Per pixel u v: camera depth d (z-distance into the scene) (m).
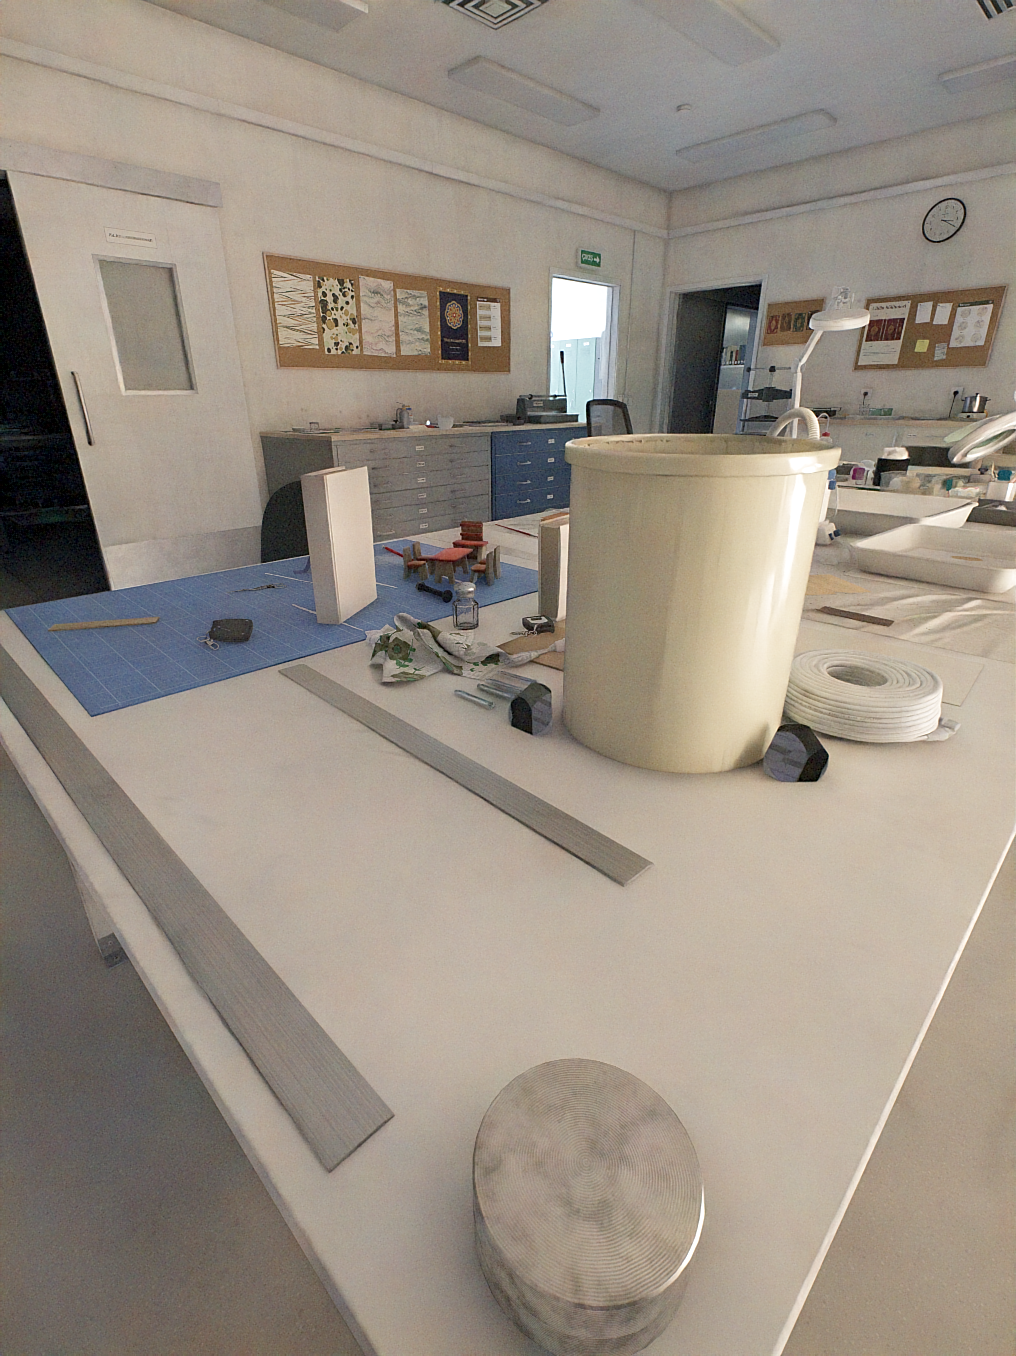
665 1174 0.281
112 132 3.426
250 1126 0.344
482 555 1.434
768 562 0.578
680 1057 0.377
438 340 5.165
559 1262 0.253
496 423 5.377
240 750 0.711
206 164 3.759
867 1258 0.903
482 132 4.947
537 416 5.168
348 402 4.786
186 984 0.427
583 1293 0.244
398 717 0.782
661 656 0.616
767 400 6.199
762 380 6.506
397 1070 0.372
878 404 5.864
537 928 0.470
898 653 0.956
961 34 3.752
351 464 3.936
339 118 4.199
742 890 0.504
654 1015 0.403
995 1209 0.956
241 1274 0.892
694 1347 0.262
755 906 0.488
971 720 0.762
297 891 0.507
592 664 0.668
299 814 0.601
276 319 4.256
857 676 0.790
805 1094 0.357
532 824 0.579
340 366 4.653
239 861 0.541
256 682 0.882
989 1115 1.080
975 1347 0.818
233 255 3.987
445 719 0.776
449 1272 0.286
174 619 1.128
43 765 0.686
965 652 0.959
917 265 5.392
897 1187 0.983
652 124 4.960
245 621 1.034
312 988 0.424
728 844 0.556
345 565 1.094
